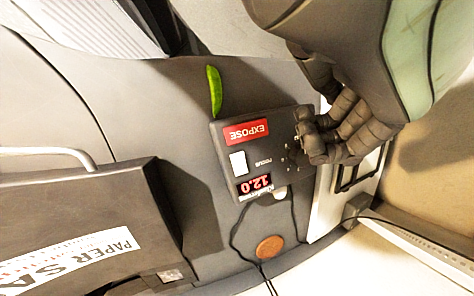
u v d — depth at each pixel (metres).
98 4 0.418
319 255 0.428
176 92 0.179
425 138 0.431
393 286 0.299
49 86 0.127
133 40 0.462
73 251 0.135
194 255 0.292
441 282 0.309
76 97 0.134
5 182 0.107
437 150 0.413
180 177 0.223
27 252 0.123
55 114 0.133
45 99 0.129
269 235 0.373
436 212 0.445
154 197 0.158
